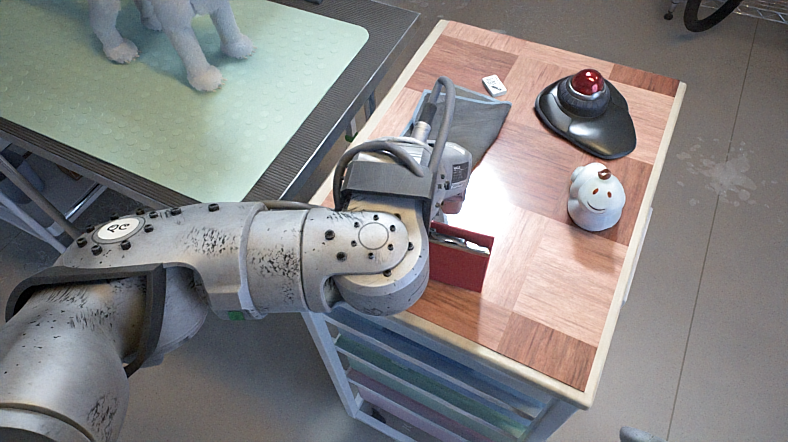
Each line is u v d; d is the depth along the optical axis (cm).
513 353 47.3
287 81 72.4
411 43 196.9
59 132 69.0
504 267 52.2
